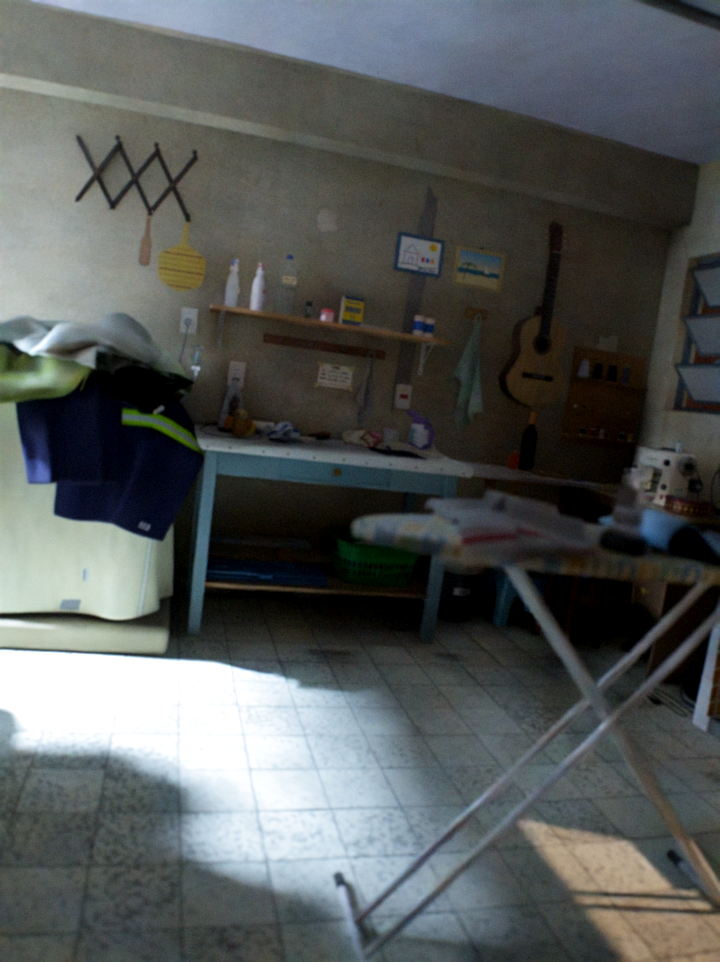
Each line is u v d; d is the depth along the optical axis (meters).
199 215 3.236
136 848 1.567
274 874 1.547
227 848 1.614
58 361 2.439
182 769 1.919
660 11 2.315
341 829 1.746
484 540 1.150
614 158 3.528
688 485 3.241
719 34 2.391
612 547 1.228
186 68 2.977
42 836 1.556
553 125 3.416
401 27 2.683
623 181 3.557
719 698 2.552
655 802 1.518
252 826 1.710
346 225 3.407
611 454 3.960
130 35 2.902
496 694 2.719
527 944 1.423
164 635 2.646
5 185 3.017
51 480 2.428
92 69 2.887
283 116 3.104
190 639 2.869
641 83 2.856
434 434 3.679
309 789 1.906
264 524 3.529
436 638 3.280
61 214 3.090
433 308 3.580
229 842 1.637
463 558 1.161
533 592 1.302
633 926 1.508
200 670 2.583
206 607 3.286
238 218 3.280
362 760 2.098
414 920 1.458
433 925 1.450
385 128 3.224
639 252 3.820
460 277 3.577
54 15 2.817
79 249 3.131
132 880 1.462
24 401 2.393
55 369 2.426
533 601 1.311
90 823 1.629
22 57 2.814
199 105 3.012
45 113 3.011
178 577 3.459
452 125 3.299
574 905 1.559
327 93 3.136
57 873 1.447
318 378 3.483
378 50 2.902
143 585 2.653
